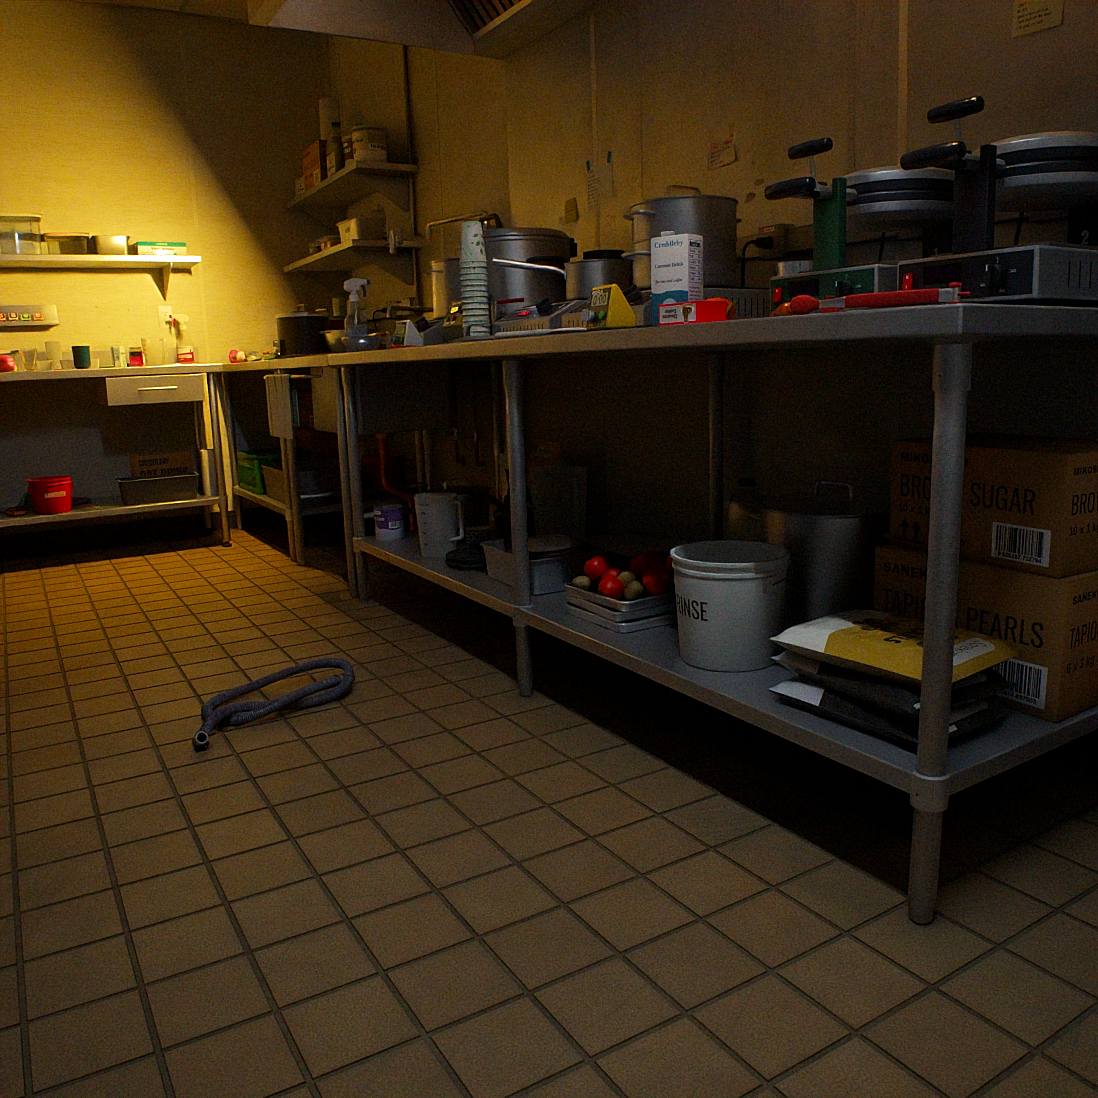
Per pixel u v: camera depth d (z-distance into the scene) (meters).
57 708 2.373
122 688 2.518
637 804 1.770
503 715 2.252
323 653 2.786
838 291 1.548
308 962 1.316
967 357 1.184
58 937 1.380
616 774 1.903
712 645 1.780
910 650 1.411
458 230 3.903
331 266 4.831
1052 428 1.806
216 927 1.405
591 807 1.764
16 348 4.428
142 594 3.621
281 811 1.783
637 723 2.170
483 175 3.656
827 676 1.523
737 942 1.332
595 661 2.632
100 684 2.555
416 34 3.211
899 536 1.731
